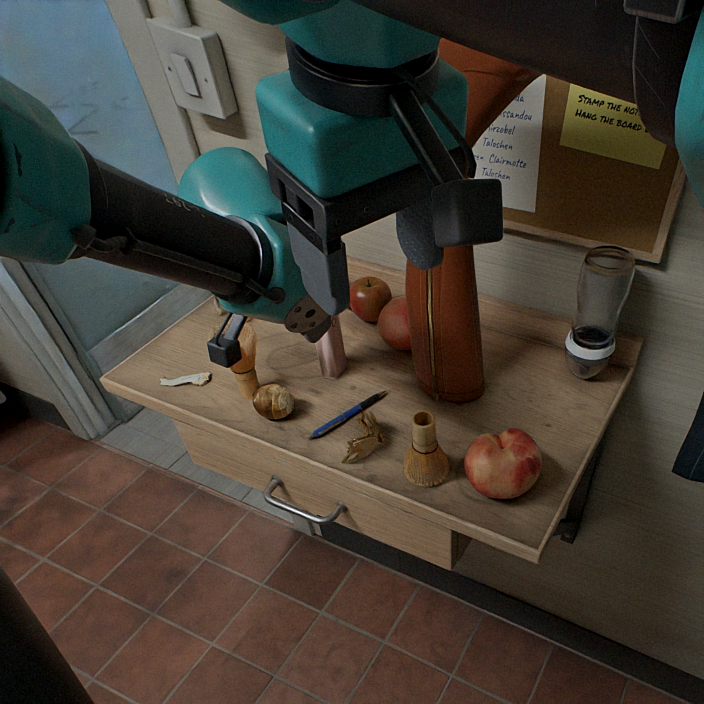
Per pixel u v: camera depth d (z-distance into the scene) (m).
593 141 0.746
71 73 1.714
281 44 0.860
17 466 2.067
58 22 1.677
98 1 1.746
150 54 0.953
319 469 0.813
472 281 0.770
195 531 1.898
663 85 0.110
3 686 0.289
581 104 0.725
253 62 0.897
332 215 0.309
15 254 0.333
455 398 0.877
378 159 0.304
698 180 0.114
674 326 0.877
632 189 0.764
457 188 0.250
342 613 1.717
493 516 0.753
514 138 0.784
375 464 0.809
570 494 0.779
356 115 0.284
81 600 1.750
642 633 1.455
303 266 0.363
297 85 0.287
